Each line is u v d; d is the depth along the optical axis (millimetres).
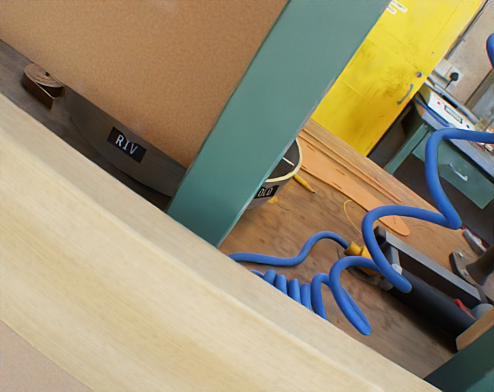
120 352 148
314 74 142
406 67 1752
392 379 129
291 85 146
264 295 130
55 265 137
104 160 367
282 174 387
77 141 365
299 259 397
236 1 167
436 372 216
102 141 290
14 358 159
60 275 139
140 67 191
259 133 157
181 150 204
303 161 600
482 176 1694
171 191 301
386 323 406
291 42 140
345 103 1900
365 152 1972
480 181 1705
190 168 172
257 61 146
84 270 134
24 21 196
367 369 127
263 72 147
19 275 147
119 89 199
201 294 123
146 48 186
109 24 185
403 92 1803
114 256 127
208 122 194
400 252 490
